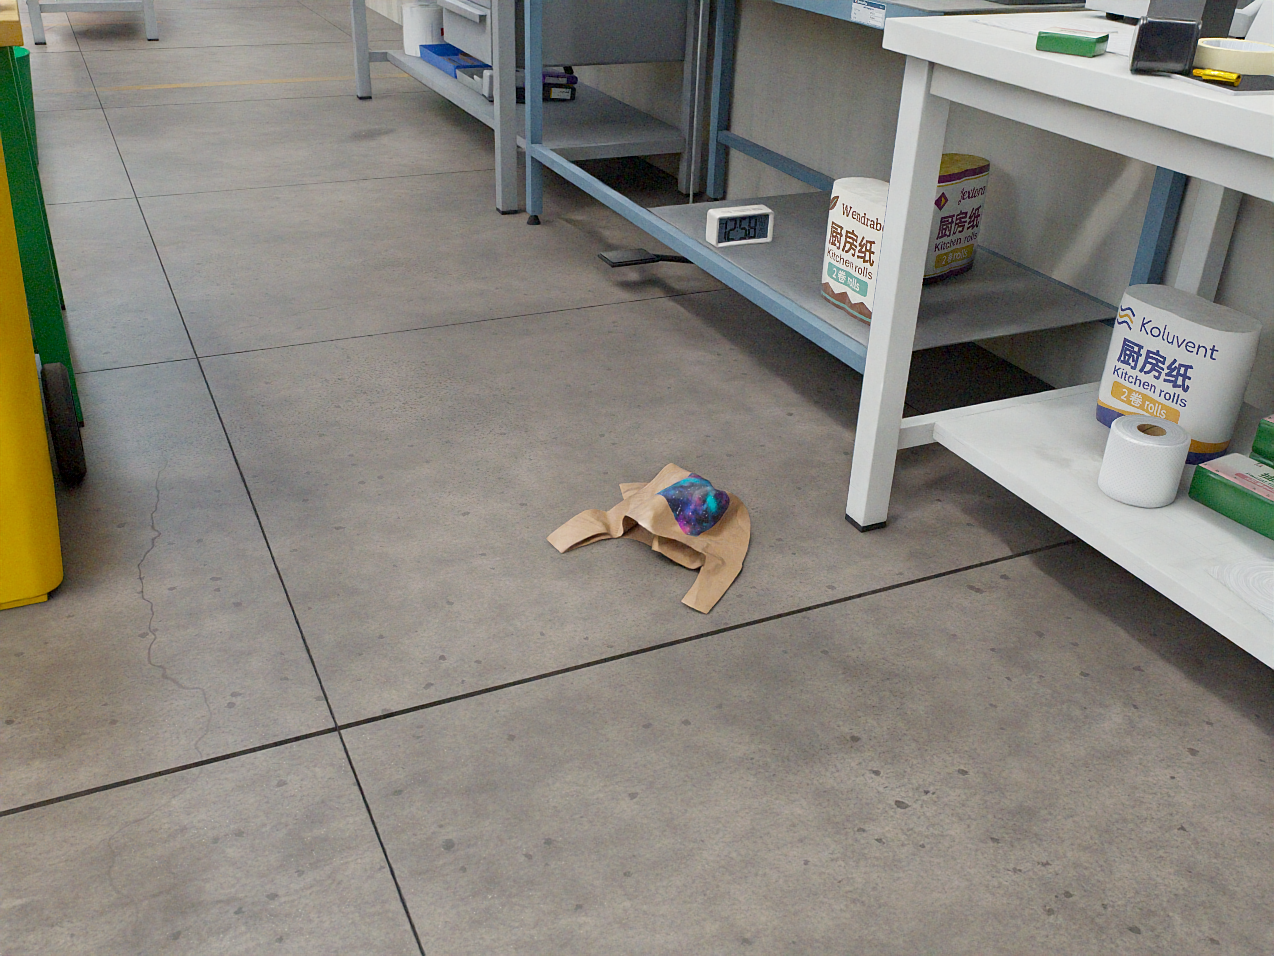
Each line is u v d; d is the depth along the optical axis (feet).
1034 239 8.421
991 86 5.175
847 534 6.627
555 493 6.914
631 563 6.292
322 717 5.142
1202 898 4.432
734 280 8.065
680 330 9.195
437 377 8.273
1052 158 8.138
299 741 5.005
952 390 8.386
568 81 13.476
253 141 13.880
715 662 5.575
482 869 4.433
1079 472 6.083
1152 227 7.264
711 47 11.964
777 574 6.248
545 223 11.486
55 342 7.140
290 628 5.690
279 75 17.323
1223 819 4.795
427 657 5.532
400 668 5.454
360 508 6.688
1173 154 4.396
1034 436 6.429
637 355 8.736
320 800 4.712
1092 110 4.700
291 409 7.754
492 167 13.236
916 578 6.261
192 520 6.514
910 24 5.407
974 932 4.259
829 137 10.421
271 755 4.925
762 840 4.609
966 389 8.410
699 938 4.194
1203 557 5.402
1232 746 5.184
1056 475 6.045
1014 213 8.554
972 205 7.952
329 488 6.872
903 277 5.965
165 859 4.422
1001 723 5.265
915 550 6.505
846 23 9.924
